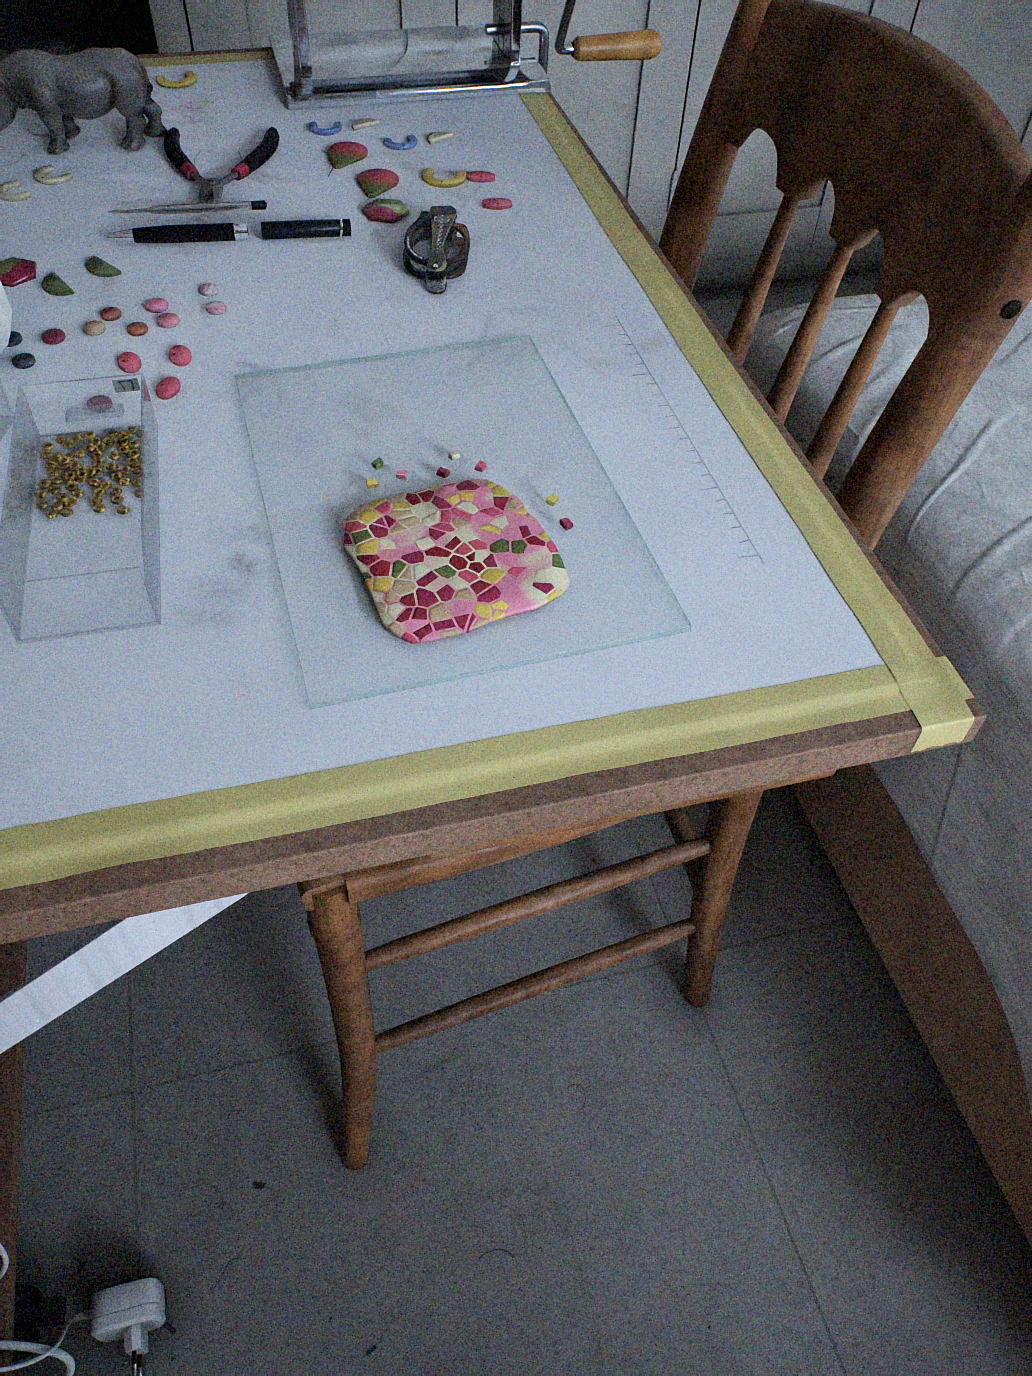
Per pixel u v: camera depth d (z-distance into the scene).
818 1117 1.074
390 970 1.161
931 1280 0.981
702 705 0.426
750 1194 1.025
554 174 0.731
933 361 0.541
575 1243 0.991
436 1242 0.988
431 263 0.616
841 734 0.421
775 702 0.428
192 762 0.399
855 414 1.039
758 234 2.054
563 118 0.796
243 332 0.590
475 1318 0.949
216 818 0.384
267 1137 1.043
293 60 0.825
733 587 0.471
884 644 0.451
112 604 0.451
